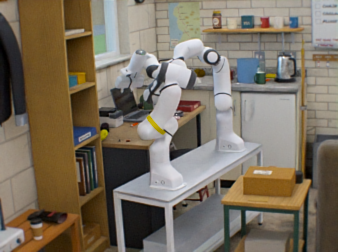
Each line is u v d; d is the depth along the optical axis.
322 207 2.964
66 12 3.612
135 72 3.697
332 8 4.766
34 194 3.601
